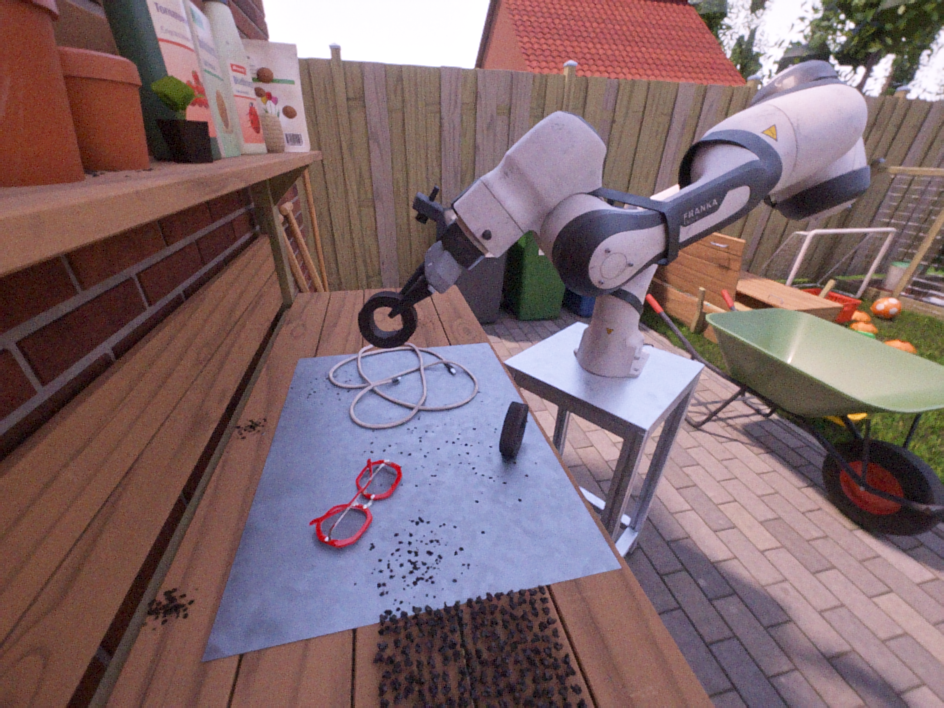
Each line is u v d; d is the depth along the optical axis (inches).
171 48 15.91
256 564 17.60
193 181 11.14
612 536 37.96
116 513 16.09
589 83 115.89
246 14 47.72
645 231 16.30
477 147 117.61
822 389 55.43
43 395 15.16
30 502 12.41
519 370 39.08
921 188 164.05
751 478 69.46
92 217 7.03
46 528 12.88
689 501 64.56
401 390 30.24
